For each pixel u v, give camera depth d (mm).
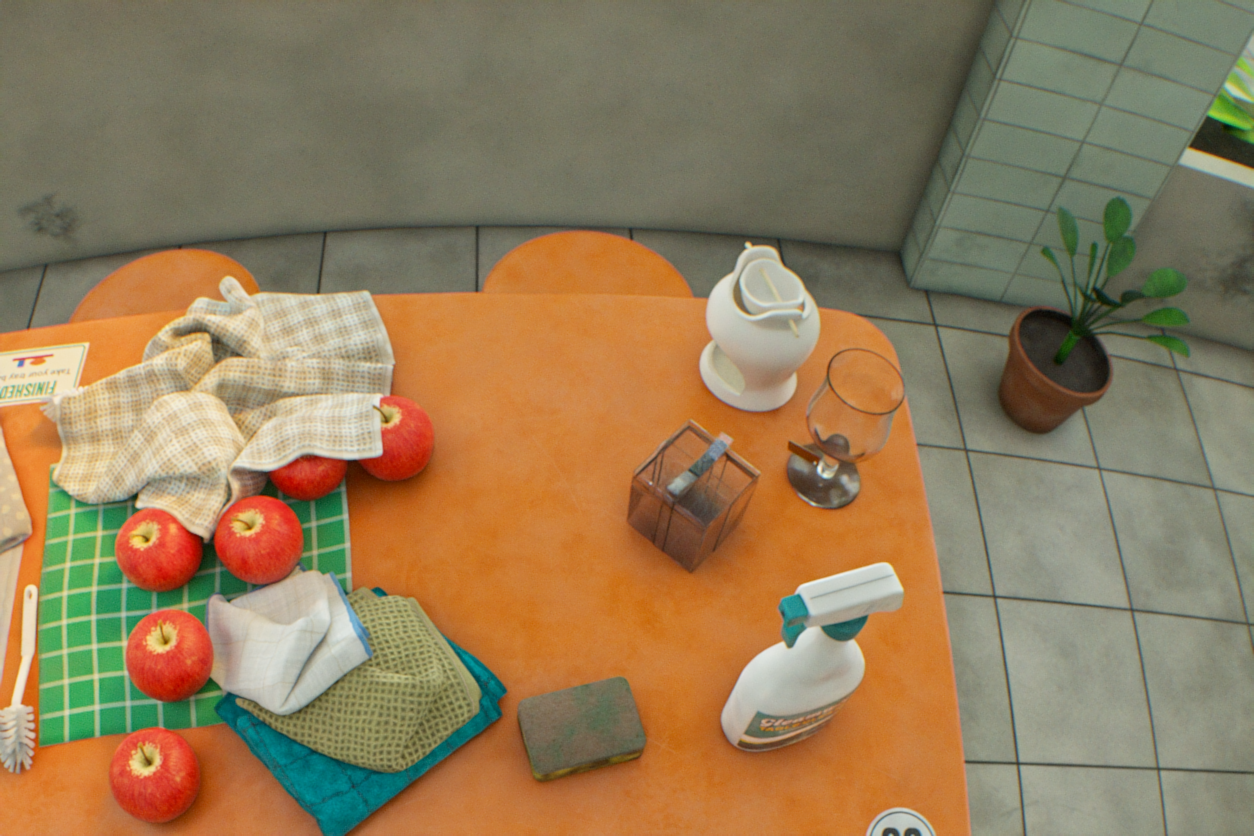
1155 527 1767
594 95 1605
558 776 938
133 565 947
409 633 920
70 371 1075
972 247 1746
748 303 899
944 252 1777
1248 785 1648
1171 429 1814
